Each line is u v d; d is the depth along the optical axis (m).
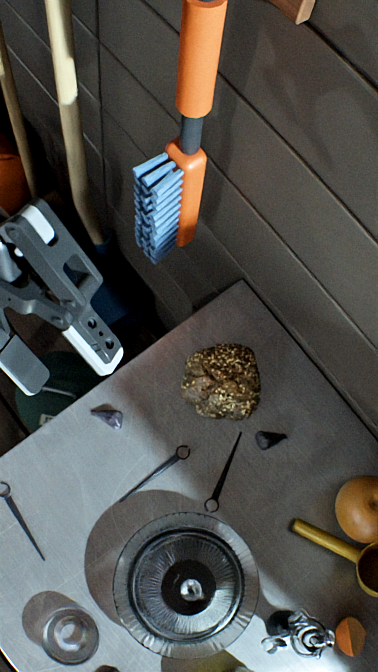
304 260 0.756
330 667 0.786
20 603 0.768
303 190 0.663
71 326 0.340
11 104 1.104
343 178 0.591
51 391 1.490
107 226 1.401
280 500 0.848
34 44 1.057
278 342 0.915
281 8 0.479
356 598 0.818
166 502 0.830
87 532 0.806
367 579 0.817
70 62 0.776
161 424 0.861
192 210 0.783
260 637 0.789
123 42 0.780
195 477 0.844
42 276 0.312
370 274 0.655
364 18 0.437
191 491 0.838
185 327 0.906
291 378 0.901
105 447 0.843
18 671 0.741
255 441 0.868
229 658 0.777
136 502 0.826
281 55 0.547
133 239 1.287
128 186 1.119
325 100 0.539
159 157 0.687
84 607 0.777
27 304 0.327
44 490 0.816
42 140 1.407
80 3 0.808
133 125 0.926
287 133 0.620
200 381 0.852
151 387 0.874
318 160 0.606
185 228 0.824
